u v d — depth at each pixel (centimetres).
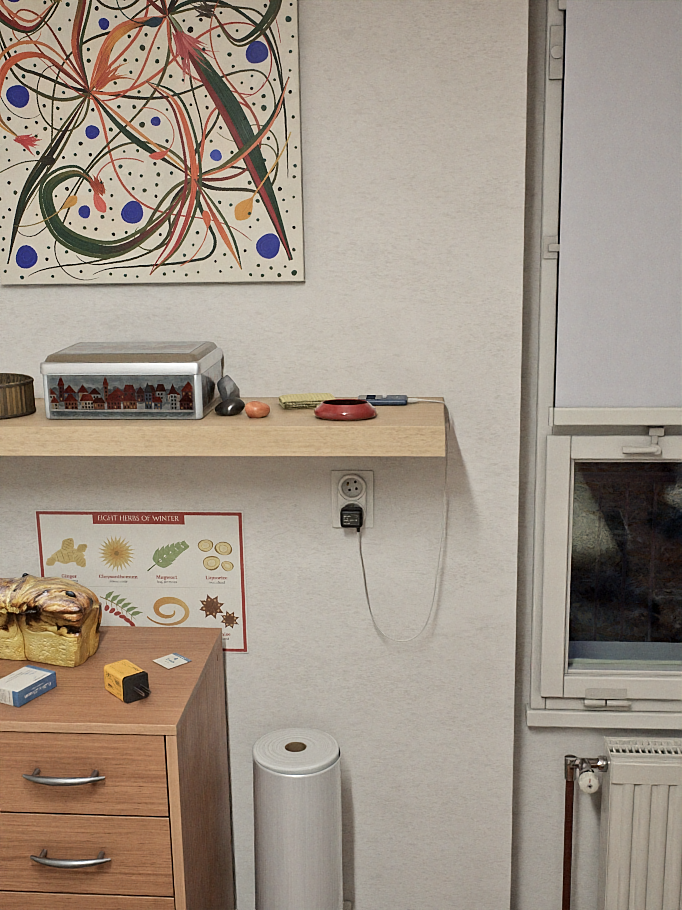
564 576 222.3
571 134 199.1
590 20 194.5
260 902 212.5
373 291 205.1
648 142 198.3
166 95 197.9
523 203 199.3
